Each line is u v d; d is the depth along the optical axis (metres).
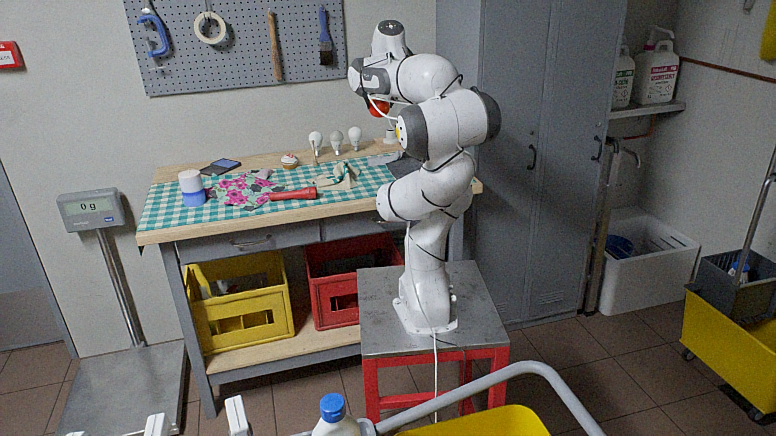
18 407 2.251
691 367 2.325
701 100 2.499
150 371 2.304
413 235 1.413
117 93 2.061
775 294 2.144
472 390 1.014
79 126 2.076
